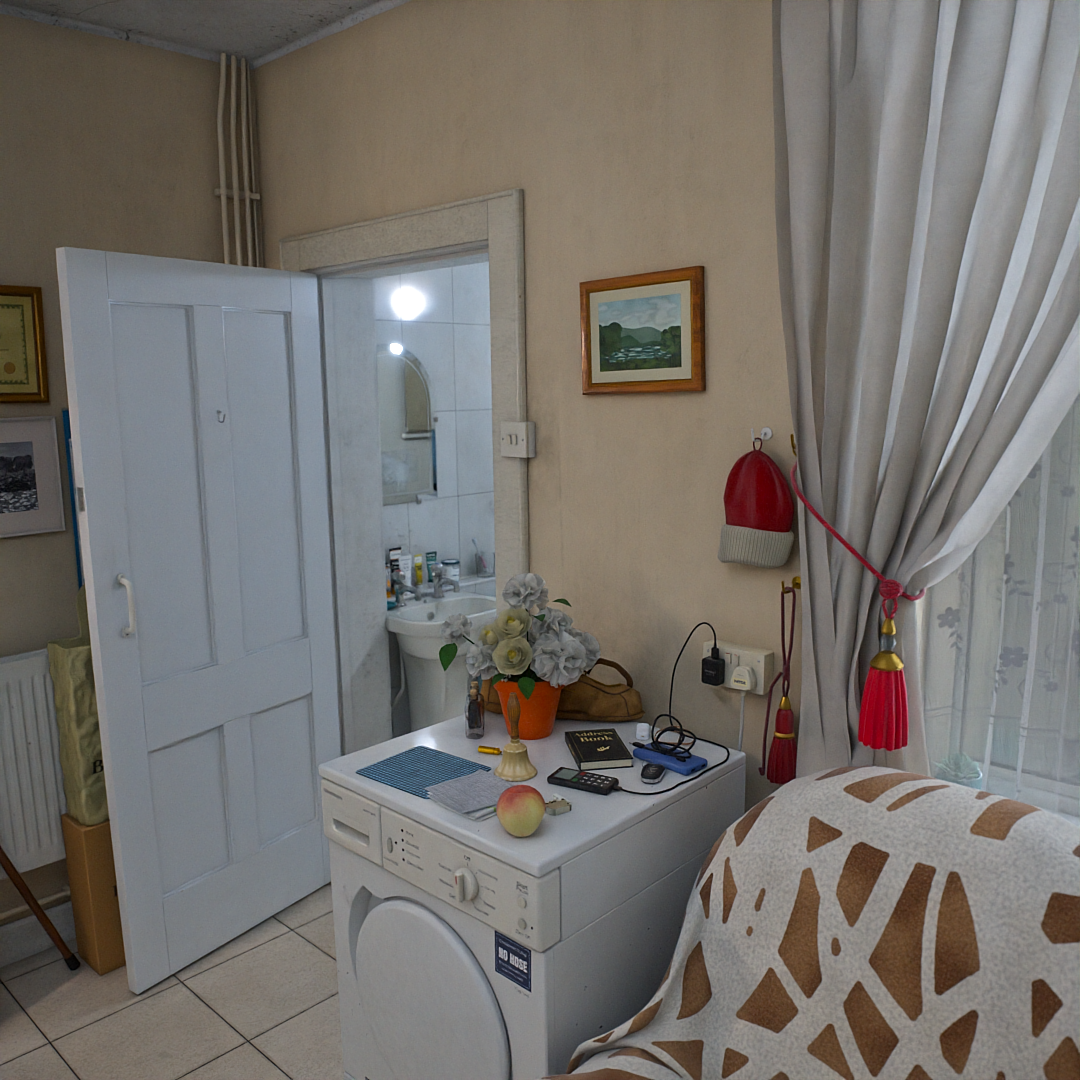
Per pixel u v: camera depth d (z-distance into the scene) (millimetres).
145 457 2425
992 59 1373
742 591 1964
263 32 2666
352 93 2612
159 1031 2375
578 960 1569
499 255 2284
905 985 1341
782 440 1855
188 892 2628
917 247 1528
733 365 1908
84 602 2608
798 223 1590
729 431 1935
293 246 2867
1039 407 1372
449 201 2404
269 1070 2237
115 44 2616
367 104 2574
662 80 1929
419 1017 1735
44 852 2613
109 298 2290
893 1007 1345
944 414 1483
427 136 2428
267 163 2940
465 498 3765
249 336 2669
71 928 2779
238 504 2687
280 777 2901
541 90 2151
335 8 2508
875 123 1535
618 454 2140
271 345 2738
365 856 1799
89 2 2409
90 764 2534
